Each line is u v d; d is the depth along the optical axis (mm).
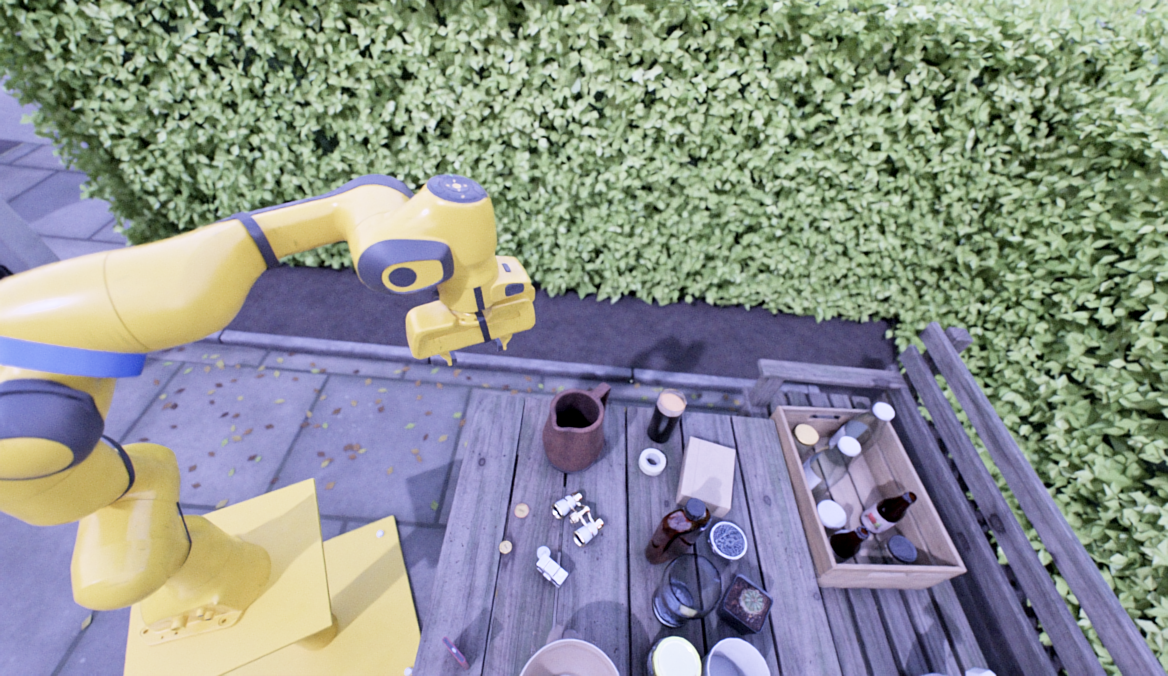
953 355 1240
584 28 1510
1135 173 1353
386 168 1912
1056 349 1564
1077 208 1508
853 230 2029
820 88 1584
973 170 1847
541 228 2049
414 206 546
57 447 461
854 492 1346
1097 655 1362
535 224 2041
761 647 818
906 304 2225
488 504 944
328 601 953
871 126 1692
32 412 442
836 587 1176
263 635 905
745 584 829
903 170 1860
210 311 496
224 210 2097
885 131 1780
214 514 1045
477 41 1546
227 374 1948
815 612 864
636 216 1990
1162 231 1305
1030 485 1005
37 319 430
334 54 1611
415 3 1542
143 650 873
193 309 480
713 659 796
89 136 1932
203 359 1987
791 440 1269
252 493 1633
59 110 1811
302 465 1716
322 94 1709
